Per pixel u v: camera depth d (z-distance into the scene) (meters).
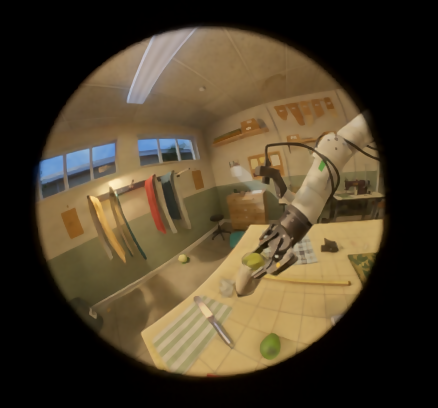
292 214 0.146
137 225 1.403
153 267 1.482
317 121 0.814
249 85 0.859
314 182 0.118
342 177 0.823
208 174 2.842
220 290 0.386
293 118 1.151
